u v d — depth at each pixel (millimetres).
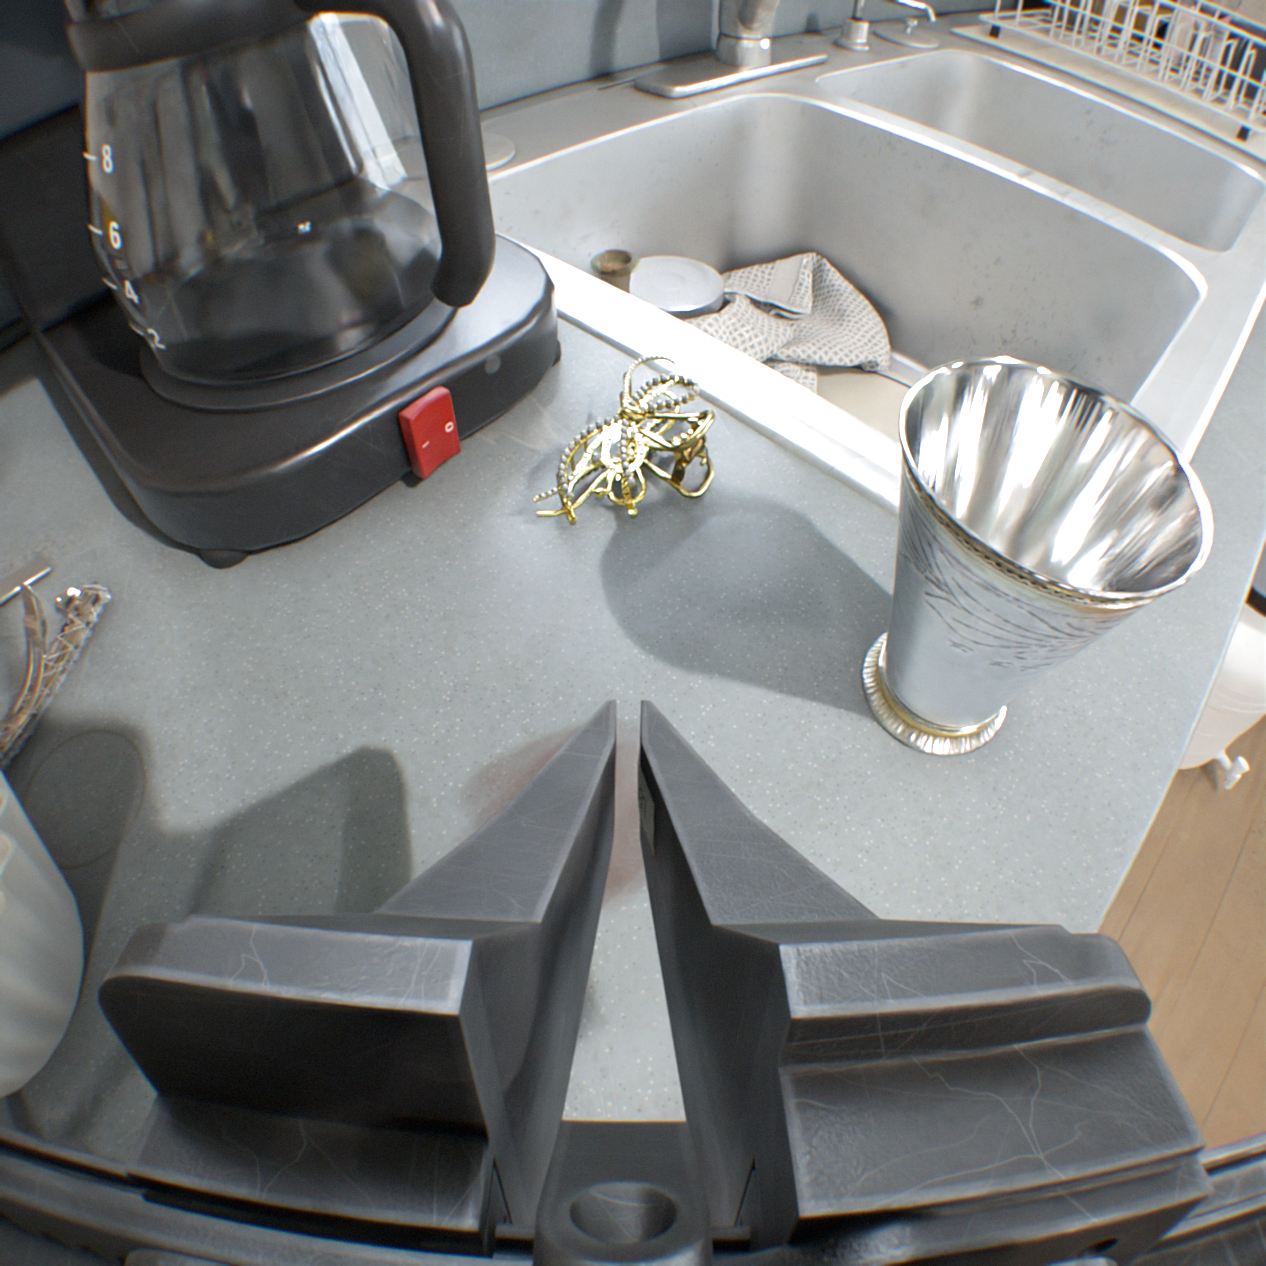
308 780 223
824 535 284
